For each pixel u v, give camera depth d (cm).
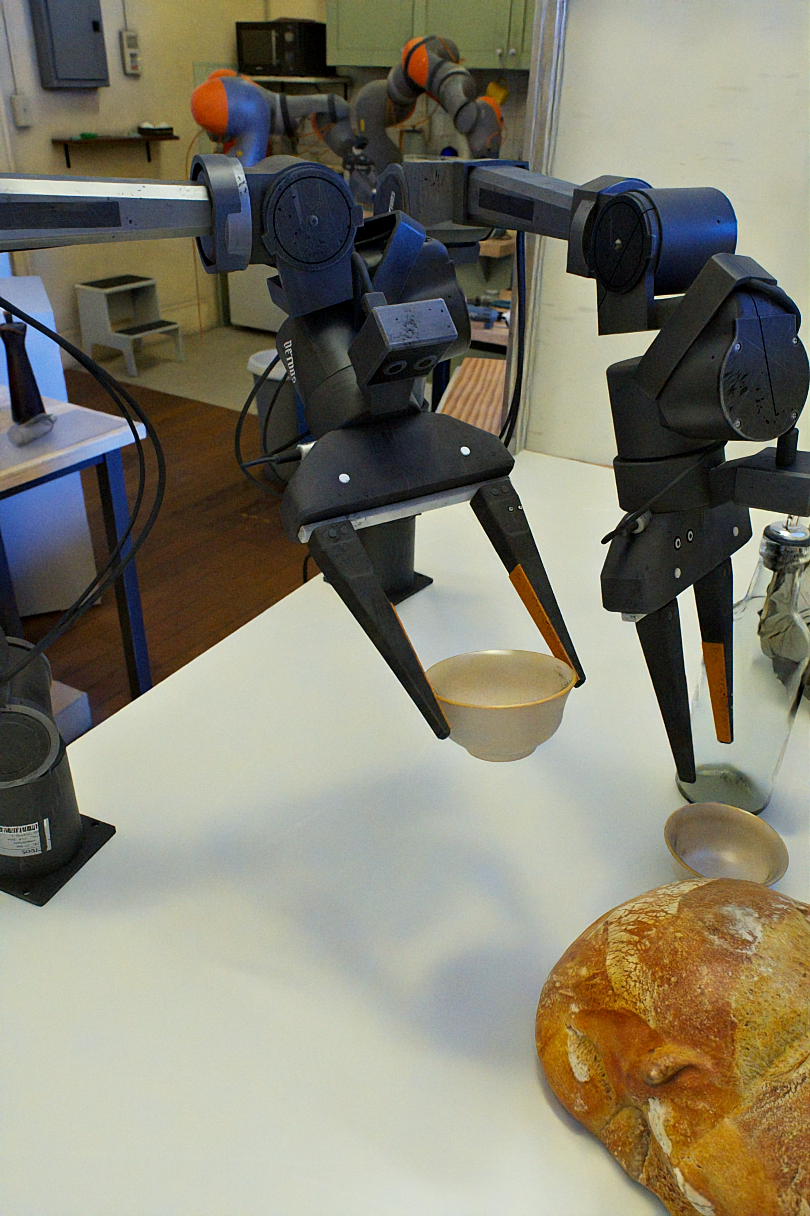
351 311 53.0
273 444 346.1
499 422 183.1
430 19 450.6
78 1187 45.1
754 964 45.3
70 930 58.5
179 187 46.1
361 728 77.2
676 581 51.6
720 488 50.7
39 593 260.3
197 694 80.9
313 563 297.5
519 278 67.5
